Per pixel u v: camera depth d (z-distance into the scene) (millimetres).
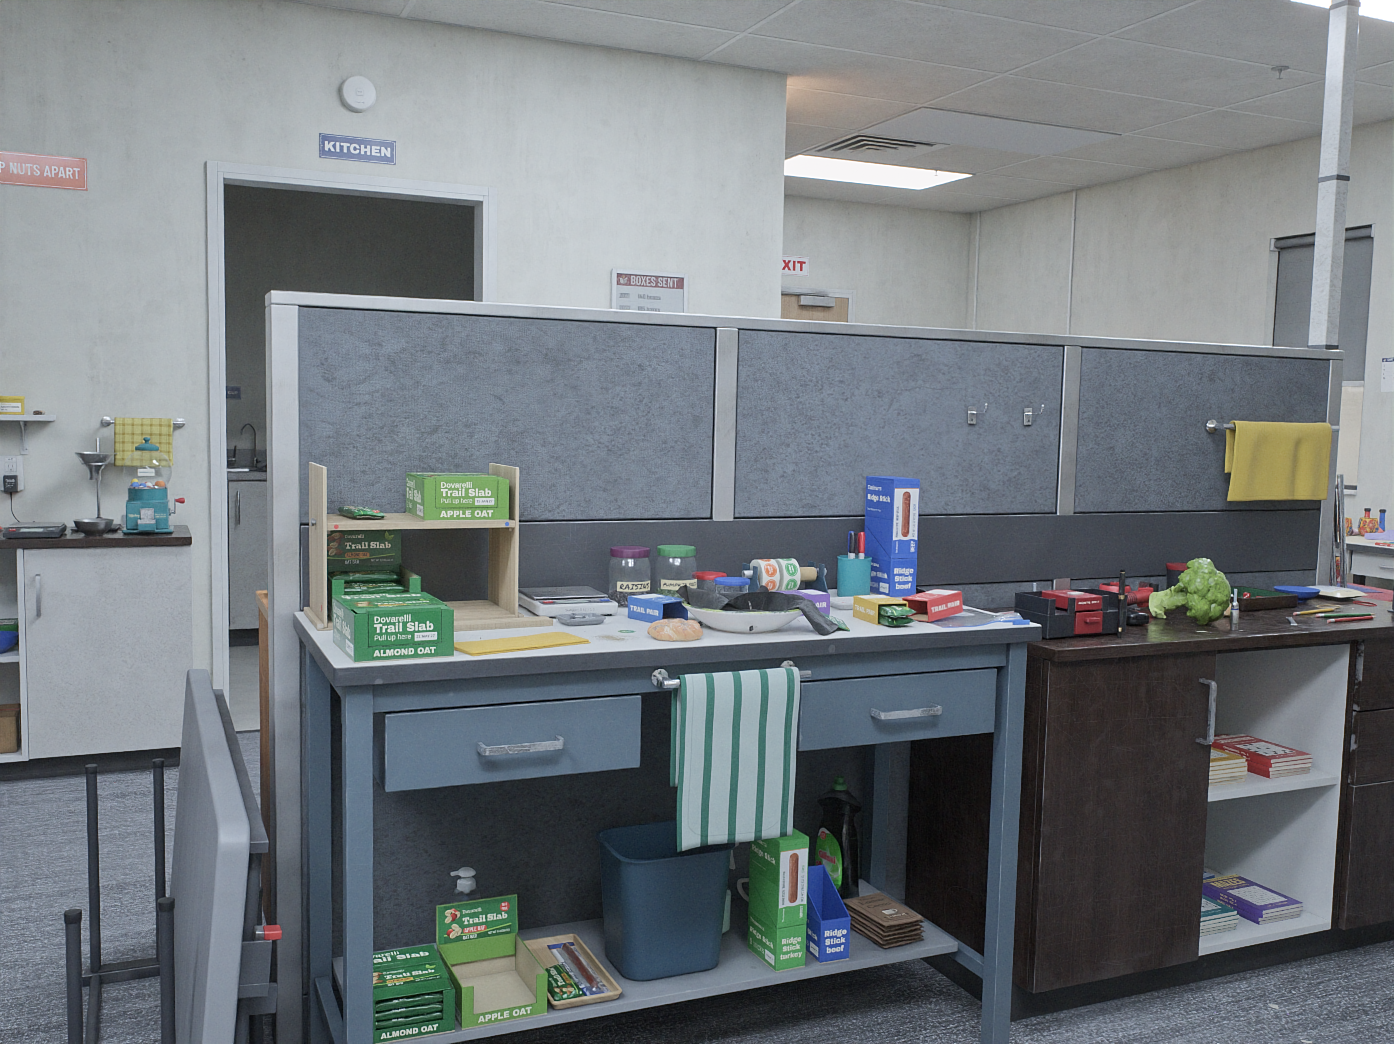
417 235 7088
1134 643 2557
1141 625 2787
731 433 2688
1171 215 7230
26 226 4315
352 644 1903
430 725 1959
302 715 2384
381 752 1966
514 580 2297
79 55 4333
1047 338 2999
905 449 2871
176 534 4257
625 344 2577
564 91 5025
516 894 2590
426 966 2213
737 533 2715
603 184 5125
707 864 2356
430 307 2409
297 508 2344
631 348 2583
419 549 2442
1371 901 2938
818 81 5525
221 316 4579
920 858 2914
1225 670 3191
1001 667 2410
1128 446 3132
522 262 5019
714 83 5279
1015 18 4600
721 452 2683
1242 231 6768
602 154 5112
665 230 5250
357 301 2354
